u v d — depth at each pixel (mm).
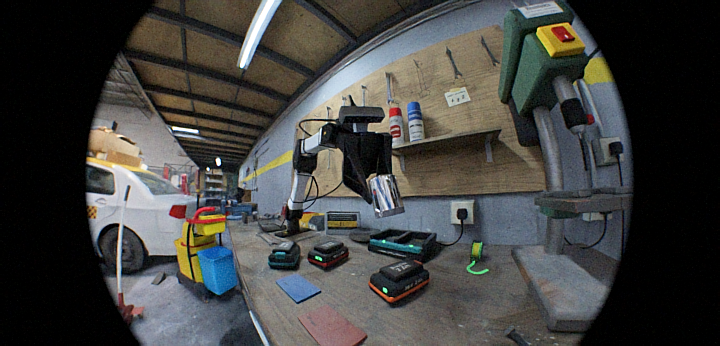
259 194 2514
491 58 379
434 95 598
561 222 180
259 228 772
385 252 465
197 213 842
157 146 3999
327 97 1203
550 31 82
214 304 806
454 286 248
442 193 569
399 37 746
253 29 634
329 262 375
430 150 612
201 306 712
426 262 389
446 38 549
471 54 463
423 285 259
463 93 509
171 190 1780
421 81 639
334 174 1018
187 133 2049
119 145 726
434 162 598
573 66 82
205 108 1517
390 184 229
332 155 1047
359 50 941
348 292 268
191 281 822
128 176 683
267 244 526
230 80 1130
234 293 1061
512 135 390
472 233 490
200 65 826
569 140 247
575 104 102
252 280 264
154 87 724
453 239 538
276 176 1870
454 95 536
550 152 209
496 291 190
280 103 1843
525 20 107
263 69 1169
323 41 968
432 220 606
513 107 329
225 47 767
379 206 227
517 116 320
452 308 185
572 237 223
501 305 151
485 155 462
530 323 91
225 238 2675
